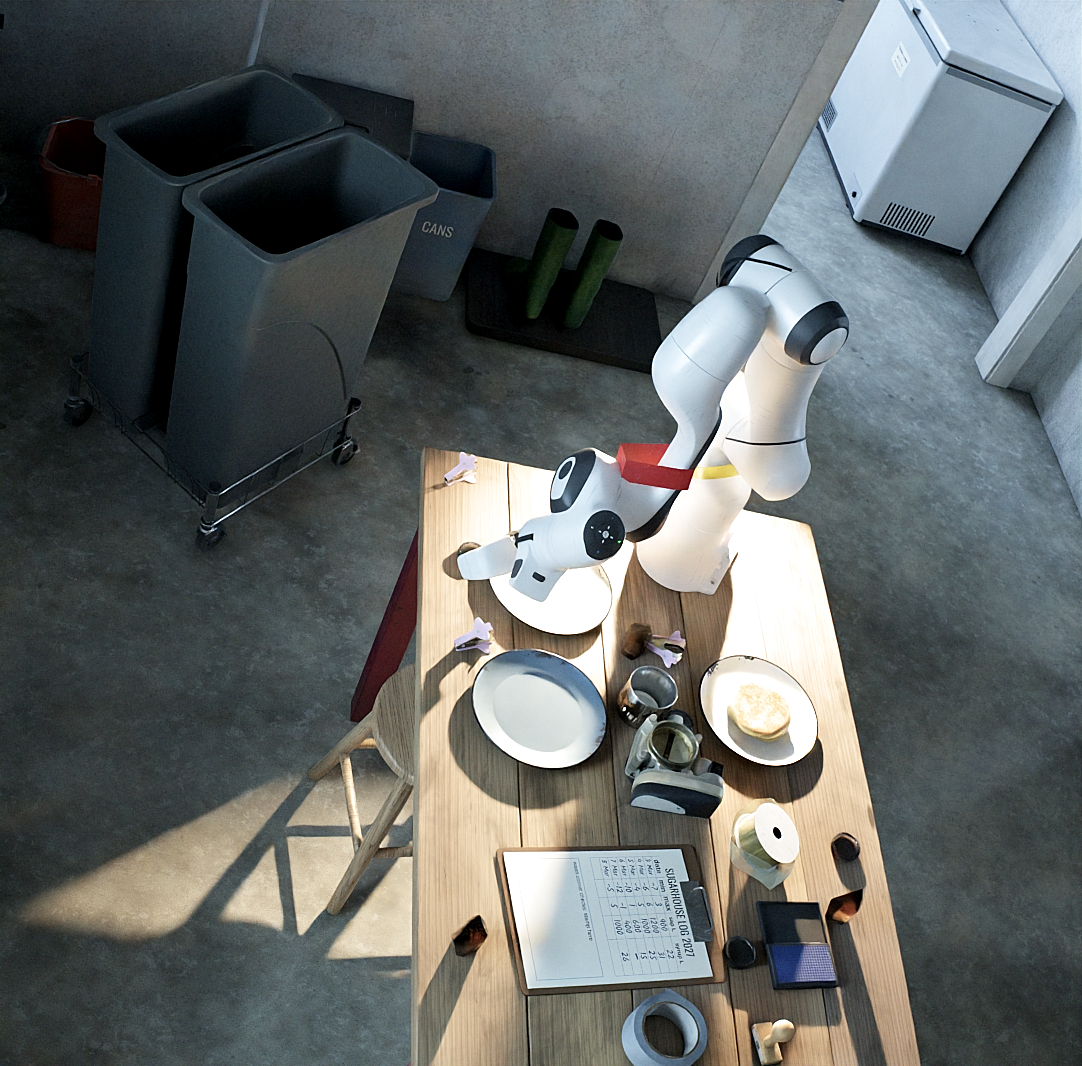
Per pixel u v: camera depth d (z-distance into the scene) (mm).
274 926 2487
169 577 2953
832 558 3724
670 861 1961
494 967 1761
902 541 3878
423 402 3604
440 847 1861
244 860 2559
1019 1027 2852
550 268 3744
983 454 4328
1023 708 3572
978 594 3834
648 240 4152
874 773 3239
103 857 2460
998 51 4644
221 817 2605
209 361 2685
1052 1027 2878
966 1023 2819
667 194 4024
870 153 4967
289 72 3652
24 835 2431
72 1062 2172
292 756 2755
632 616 2275
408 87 3712
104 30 3505
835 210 5113
